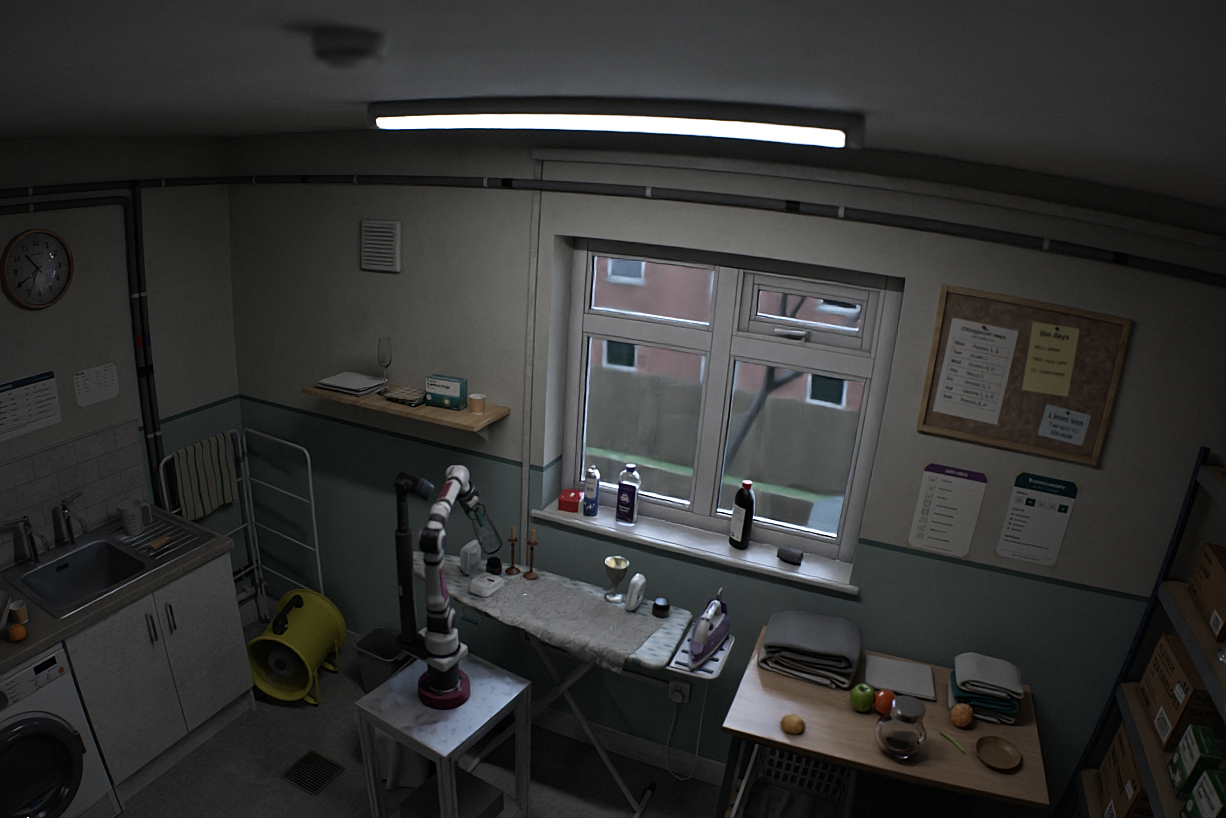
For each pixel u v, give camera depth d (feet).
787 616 7.928
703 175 7.356
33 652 6.290
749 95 4.121
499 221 8.408
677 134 7.331
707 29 2.499
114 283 8.505
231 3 2.129
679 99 4.643
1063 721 7.373
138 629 7.719
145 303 8.913
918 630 7.807
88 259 8.048
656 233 7.732
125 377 8.963
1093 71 2.072
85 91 3.846
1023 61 2.180
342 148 8.984
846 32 2.269
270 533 11.697
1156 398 6.153
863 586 7.929
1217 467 5.934
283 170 9.473
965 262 6.590
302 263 9.775
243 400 11.055
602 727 9.969
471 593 8.407
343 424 10.280
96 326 8.372
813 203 6.889
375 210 9.044
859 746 6.486
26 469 7.667
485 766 9.516
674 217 7.606
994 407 6.822
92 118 5.553
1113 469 6.505
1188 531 6.312
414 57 3.415
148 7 2.047
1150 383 6.144
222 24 2.438
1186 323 5.850
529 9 2.365
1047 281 6.318
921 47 2.294
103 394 8.659
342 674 11.047
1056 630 7.159
